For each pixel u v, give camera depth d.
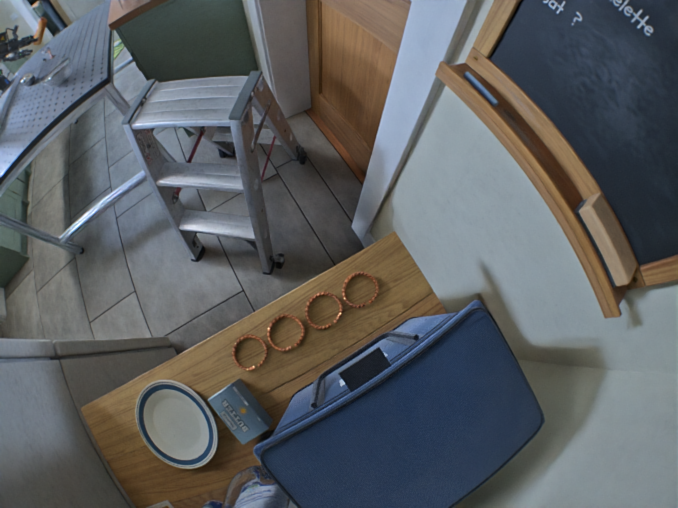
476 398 0.228
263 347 0.435
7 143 0.564
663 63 0.066
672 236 0.127
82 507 0.247
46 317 1.146
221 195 1.360
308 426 0.221
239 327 0.443
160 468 0.361
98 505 0.287
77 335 1.134
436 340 0.243
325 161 1.418
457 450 0.213
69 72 0.646
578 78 0.162
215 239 1.297
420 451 0.214
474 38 0.258
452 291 0.735
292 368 0.427
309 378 0.423
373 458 0.213
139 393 0.402
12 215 1.129
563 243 0.308
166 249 1.280
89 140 1.505
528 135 0.253
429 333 0.276
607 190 0.195
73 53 0.705
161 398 0.395
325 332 0.444
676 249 0.124
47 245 1.275
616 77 0.121
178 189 0.942
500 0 0.173
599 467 0.148
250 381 0.419
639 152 0.137
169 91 0.631
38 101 0.617
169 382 0.396
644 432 0.127
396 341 0.340
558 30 0.145
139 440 0.374
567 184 0.237
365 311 0.454
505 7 0.175
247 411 0.370
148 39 0.770
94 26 0.778
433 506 0.194
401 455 0.213
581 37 0.128
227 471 0.371
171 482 0.354
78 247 1.226
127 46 0.733
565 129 0.213
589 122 0.179
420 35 0.318
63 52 0.730
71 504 0.228
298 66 1.168
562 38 0.148
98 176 1.410
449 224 0.590
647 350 0.189
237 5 0.858
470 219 0.508
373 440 0.218
